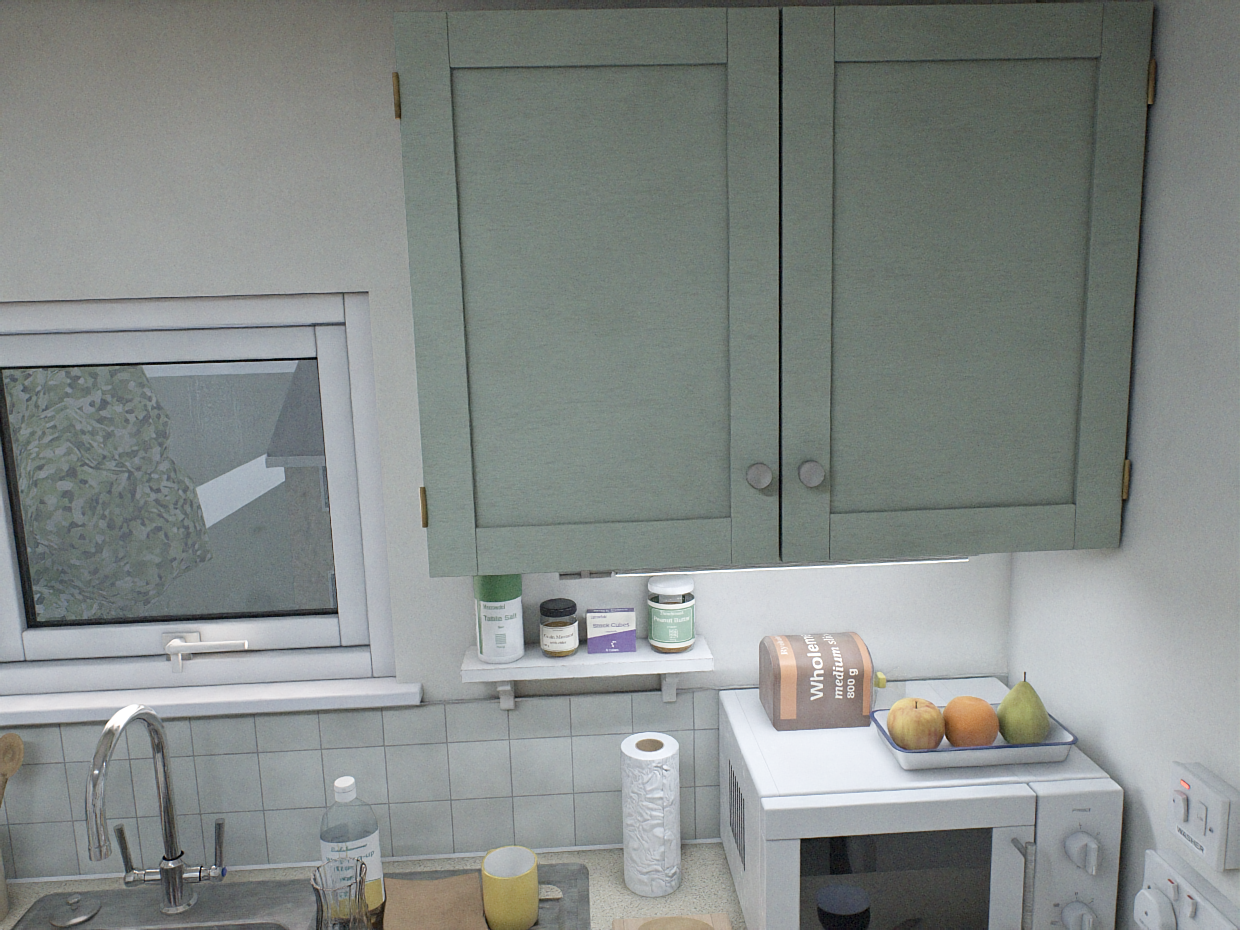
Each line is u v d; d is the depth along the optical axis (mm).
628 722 1489
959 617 1500
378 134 1329
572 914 1355
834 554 1153
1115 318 1123
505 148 1060
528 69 1047
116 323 1382
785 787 1180
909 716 1227
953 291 1115
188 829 1478
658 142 1068
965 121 1083
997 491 1160
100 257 1336
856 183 1088
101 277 1341
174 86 1304
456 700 1470
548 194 1071
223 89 1308
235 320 1390
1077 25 1064
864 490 1150
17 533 1467
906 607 1492
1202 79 1006
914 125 1080
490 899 1316
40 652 1480
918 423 1140
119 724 1227
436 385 1092
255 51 1302
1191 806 1022
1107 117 1083
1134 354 1145
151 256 1340
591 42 1039
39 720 1409
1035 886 1172
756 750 1279
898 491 1153
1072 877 1172
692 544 1141
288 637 1498
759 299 1096
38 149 1308
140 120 1309
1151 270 1106
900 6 1050
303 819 1485
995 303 1120
